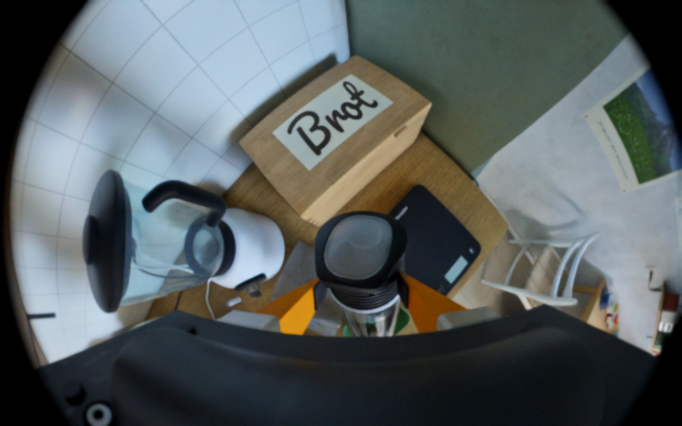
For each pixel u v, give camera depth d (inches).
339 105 12.23
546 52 3.46
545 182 26.98
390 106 11.94
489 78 7.85
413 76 12.83
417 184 17.11
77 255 5.25
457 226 15.69
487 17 4.45
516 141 27.88
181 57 5.82
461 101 11.29
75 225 4.62
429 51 9.53
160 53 4.54
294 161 12.00
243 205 18.32
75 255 5.03
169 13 2.93
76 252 5.11
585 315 19.27
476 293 47.62
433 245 15.71
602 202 14.57
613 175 10.21
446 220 15.84
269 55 10.30
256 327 2.07
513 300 45.82
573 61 2.44
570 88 3.66
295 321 3.10
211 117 11.09
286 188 11.83
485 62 7.13
